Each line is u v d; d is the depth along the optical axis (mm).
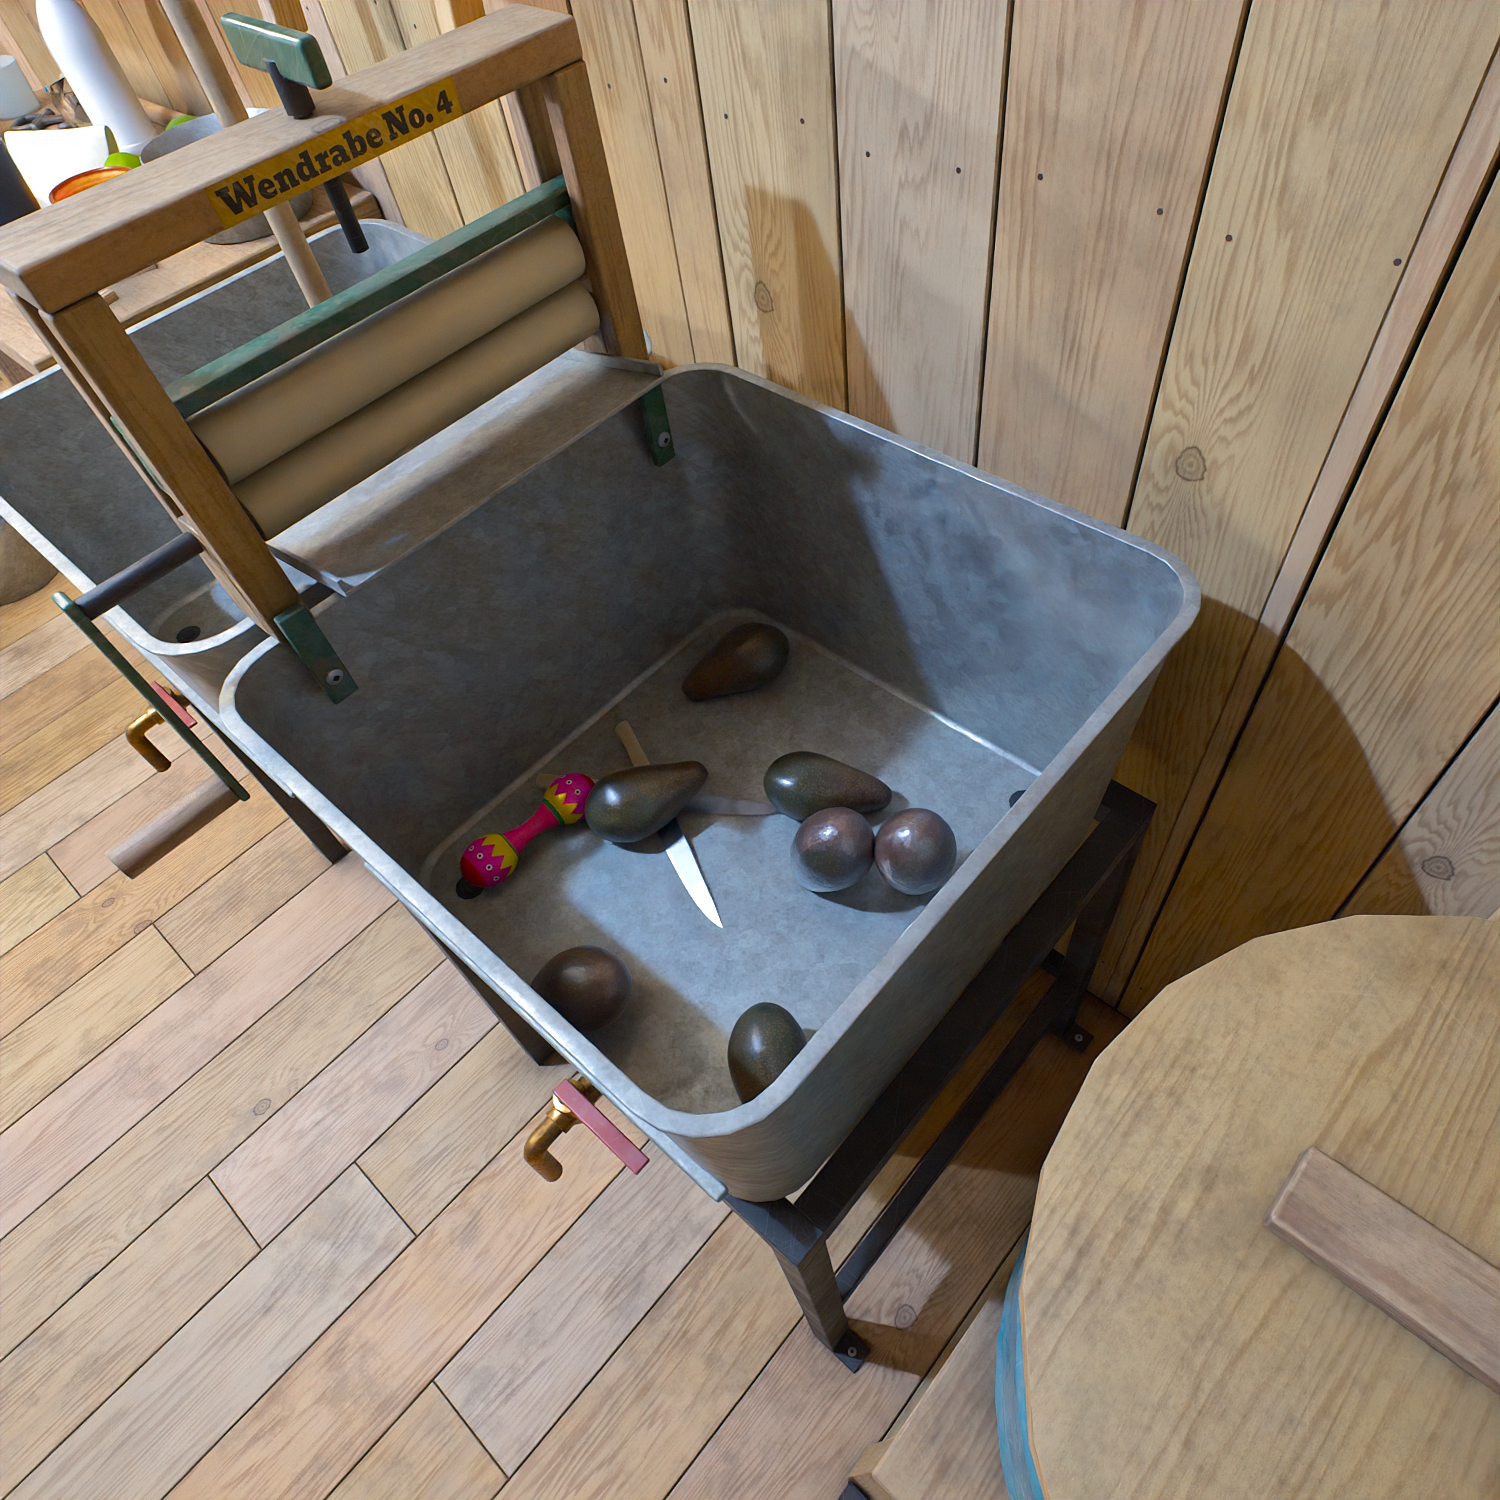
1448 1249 403
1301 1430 385
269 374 643
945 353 787
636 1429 1089
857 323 828
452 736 884
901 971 569
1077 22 566
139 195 536
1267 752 835
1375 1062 464
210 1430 1127
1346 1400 389
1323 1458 379
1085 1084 470
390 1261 1216
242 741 665
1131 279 645
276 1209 1266
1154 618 715
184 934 1526
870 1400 1085
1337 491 645
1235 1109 457
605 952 785
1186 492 722
